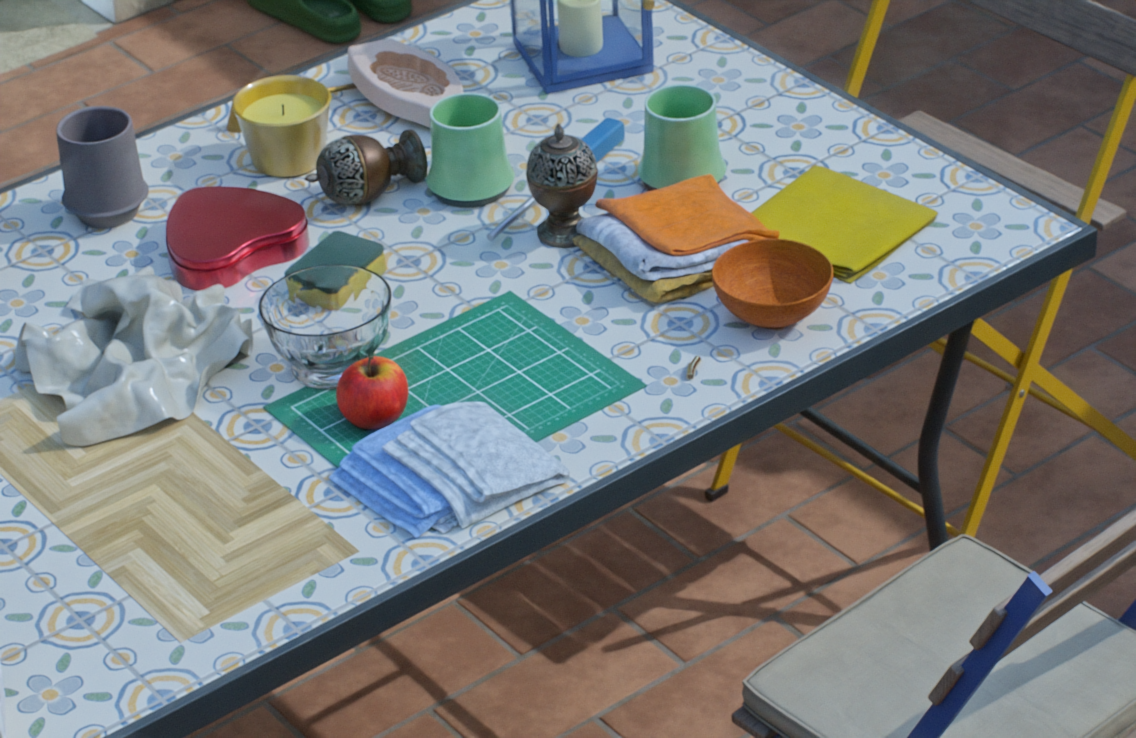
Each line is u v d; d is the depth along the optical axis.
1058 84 4.671
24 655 2.494
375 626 2.540
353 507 2.643
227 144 3.184
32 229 3.058
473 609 3.664
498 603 3.671
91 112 3.045
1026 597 2.341
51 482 2.693
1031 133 4.551
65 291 2.958
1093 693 2.751
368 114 3.224
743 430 2.745
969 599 2.882
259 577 2.565
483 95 3.057
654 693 3.519
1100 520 3.754
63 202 3.051
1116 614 3.600
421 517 2.597
